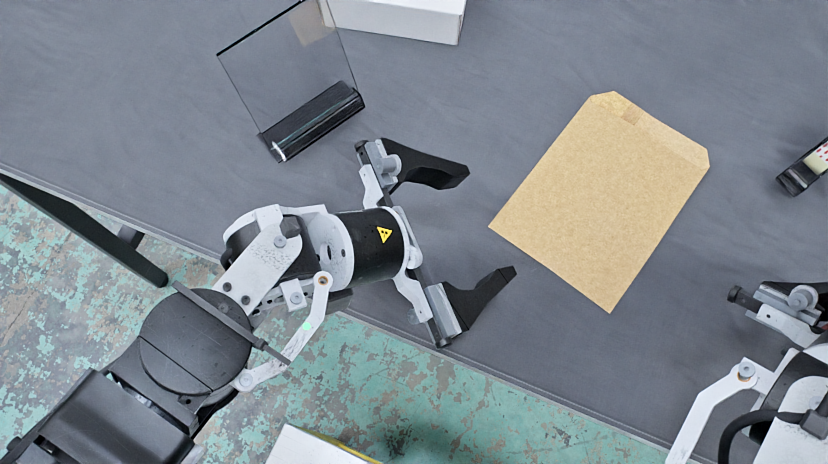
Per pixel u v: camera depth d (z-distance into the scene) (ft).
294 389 4.383
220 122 2.346
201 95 2.380
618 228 2.203
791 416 1.100
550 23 2.471
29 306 4.563
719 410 2.034
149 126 2.342
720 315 2.126
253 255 1.428
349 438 4.286
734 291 1.592
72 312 4.549
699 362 2.079
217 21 2.477
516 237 2.201
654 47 2.437
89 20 2.480
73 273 4.635
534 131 2.332
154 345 1.294
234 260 1.509
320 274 1.488
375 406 4.348
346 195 2.258
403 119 2.348
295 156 2.304
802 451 1.082
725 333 2.108
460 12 2.271
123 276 4.628
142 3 2.503
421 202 2.249
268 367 1.380
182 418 1.267
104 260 4.664
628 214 2.215
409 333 2.110
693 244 2.200
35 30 2.467
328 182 2.273
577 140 2.305
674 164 2.266
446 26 2.344
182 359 1.297
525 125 2.339
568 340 2.102
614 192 2.237
